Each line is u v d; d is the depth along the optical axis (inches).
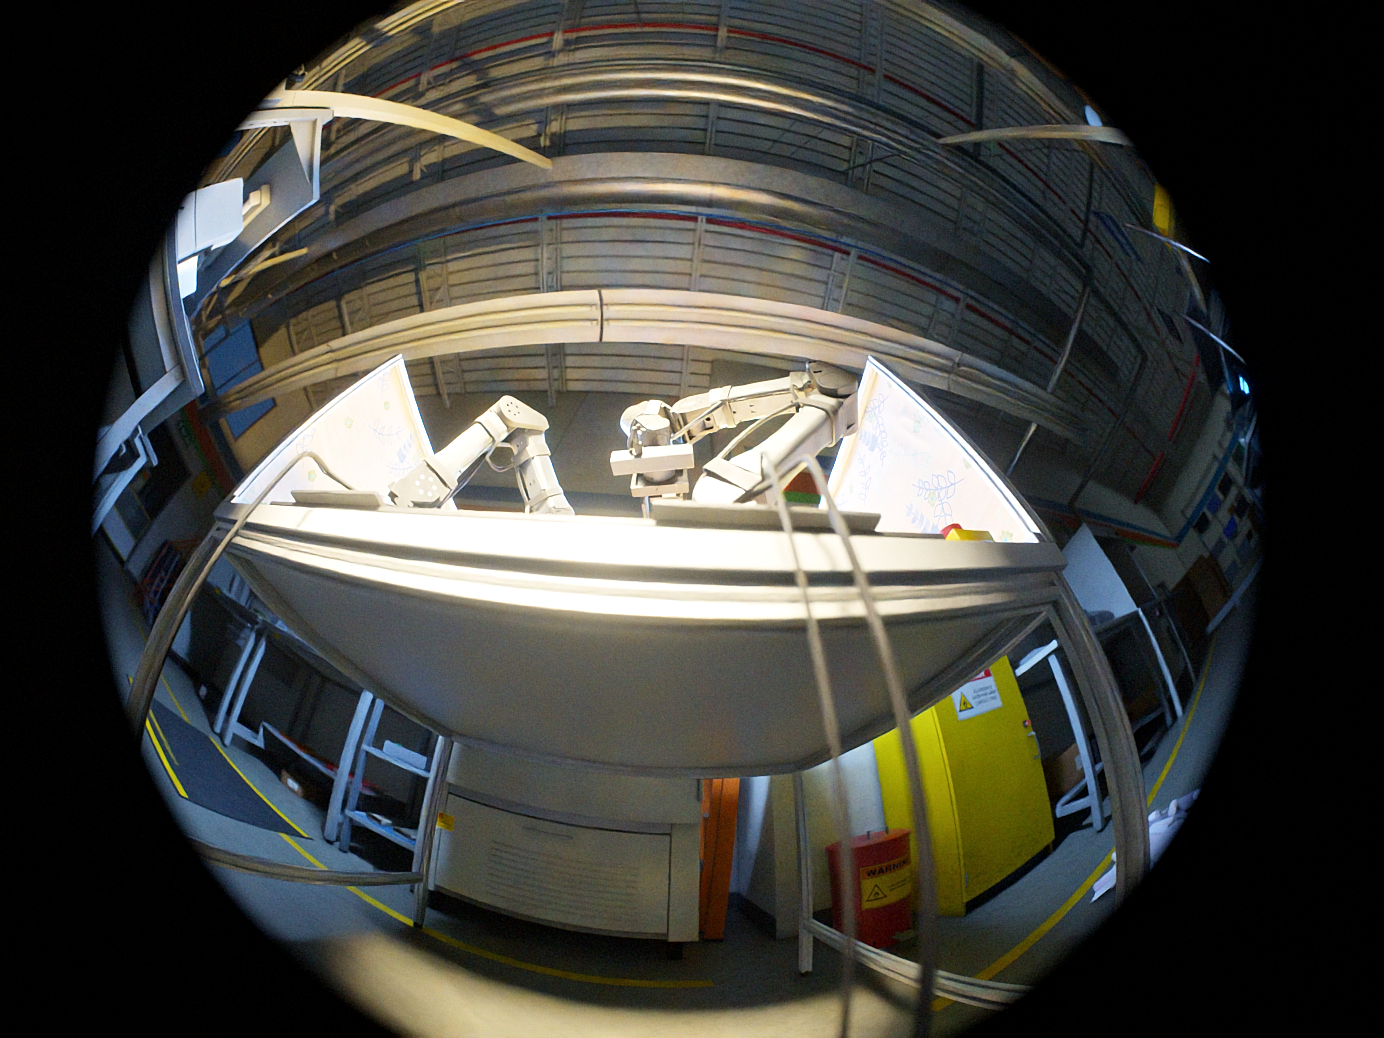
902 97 63.16
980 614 8.75
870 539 9.58
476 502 123.04
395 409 27.32
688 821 33.91
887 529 25.47
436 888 21.61
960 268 87.34
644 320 73.51
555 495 25.43
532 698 17.29
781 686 14.50
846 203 65.44
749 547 9.19
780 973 15.16
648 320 73.55
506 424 23.41
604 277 153.21
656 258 146.94
